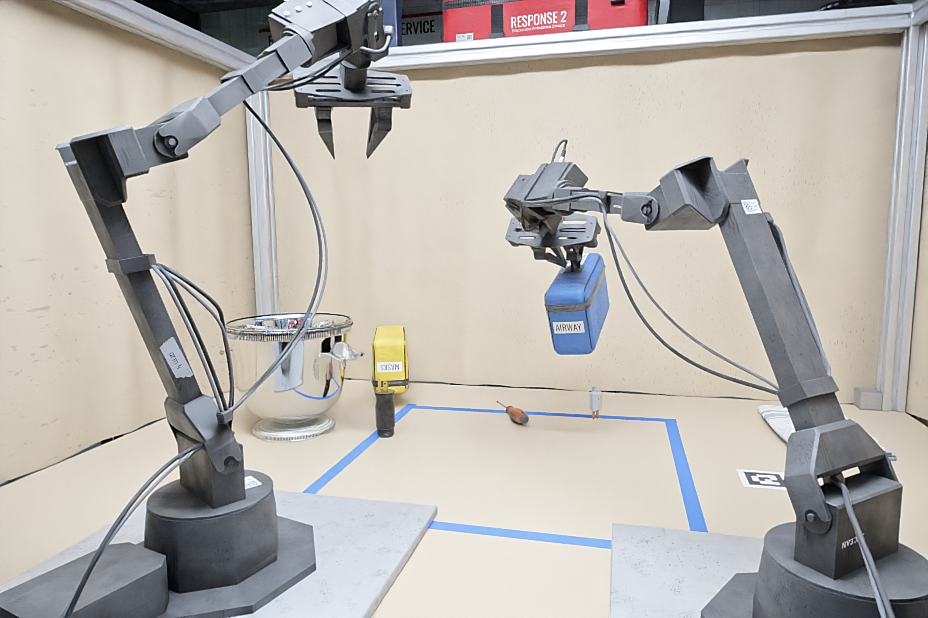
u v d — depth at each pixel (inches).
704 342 52.57
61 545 28.87
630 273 53.83
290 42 25.60
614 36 49.73
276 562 25.58
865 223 48.78
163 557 22.64
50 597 20.22
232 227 57.13
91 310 42.34
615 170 52.83
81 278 41.47
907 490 33.88
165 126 21.48
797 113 48.86
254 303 61.15
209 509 24.03
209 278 54.02
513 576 25.89
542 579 25.64
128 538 28.46
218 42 51.53
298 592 24.05
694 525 30.13
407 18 224.84
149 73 46.58
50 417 38.84
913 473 36.20
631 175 52.74
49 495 34.42
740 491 33.98
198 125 22.25
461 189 56.14
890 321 47.53
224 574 23.81
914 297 47.28
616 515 31.30
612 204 27.69
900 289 47.42
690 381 53.13
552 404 51.26
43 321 38.27
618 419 47.04
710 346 52.53
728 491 34.00
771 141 49.69
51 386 38.88
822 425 20.10
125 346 44.79
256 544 24.74
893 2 52.36
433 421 47.03
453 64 53.98
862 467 21.35
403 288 58.51
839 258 49.49
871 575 15.75
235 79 24.24
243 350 41.41
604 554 27.56
